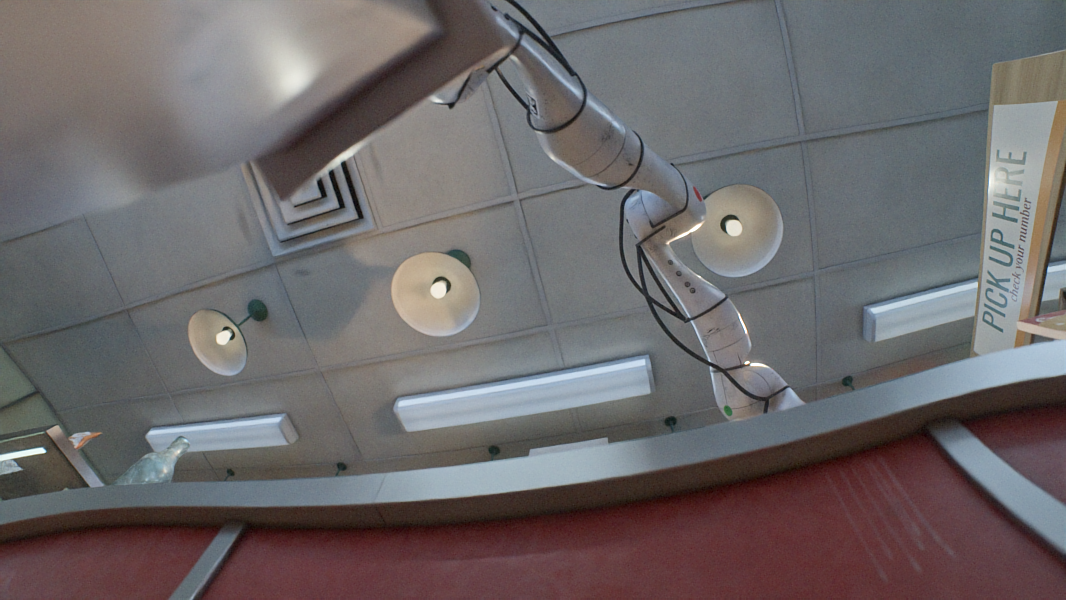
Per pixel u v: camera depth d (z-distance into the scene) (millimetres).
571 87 536
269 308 2453
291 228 2295
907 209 1999
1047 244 880
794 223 2081
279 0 93
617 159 609
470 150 2091
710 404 2441
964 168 1898
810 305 2211
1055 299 2077
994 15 1672
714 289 761
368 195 2191
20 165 84
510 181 2122
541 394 2375
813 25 1768
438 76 221
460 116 2042
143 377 2740
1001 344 1046
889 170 1947
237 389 2673
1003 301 1017
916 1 1678
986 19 1678
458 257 2240
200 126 129
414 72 221
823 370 2326
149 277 2461
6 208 94
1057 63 805
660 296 2256
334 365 2534
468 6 208
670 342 2335
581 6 1842
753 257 1808
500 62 472
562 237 2196
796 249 2122
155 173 136
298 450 2792
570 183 2106
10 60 62
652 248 767
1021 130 883
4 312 2672
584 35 1885
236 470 2928
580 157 591
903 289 2136
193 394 2733
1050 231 869
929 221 2005
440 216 2202
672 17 1826
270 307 2450
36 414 2874
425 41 203
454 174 2134
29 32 60
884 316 2092
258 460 2869
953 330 2185
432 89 223
